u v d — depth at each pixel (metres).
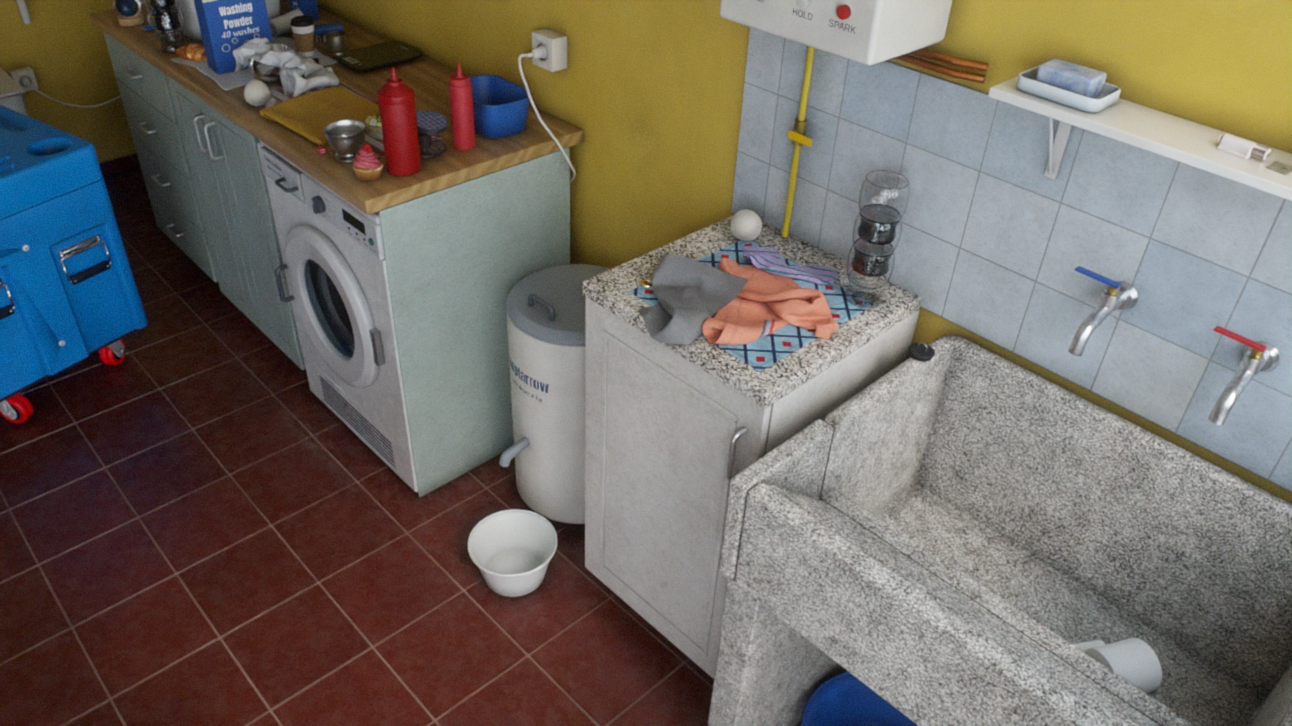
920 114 1.643
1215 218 1.349
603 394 1.903
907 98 1.650
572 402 2.213
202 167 2.821
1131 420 1.580
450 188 2.152
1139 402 1.548
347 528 2.455
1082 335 1.428
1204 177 1.338
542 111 2.450
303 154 2.190
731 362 1.602
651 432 1.833
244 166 2.542
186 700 2.023
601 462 2.015
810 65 1.742
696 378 1.662
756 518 1.405
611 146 2.311
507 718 2.026
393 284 2.163
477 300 2.373
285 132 2.290
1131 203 1.432
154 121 3.015
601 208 2.438
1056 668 1.233
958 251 1.696
